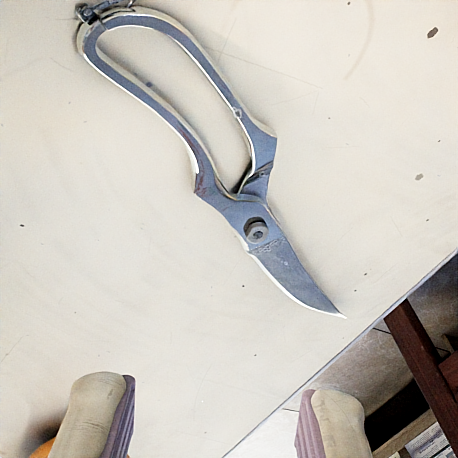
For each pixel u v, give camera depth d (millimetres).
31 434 425
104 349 384
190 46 255
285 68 284
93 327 368
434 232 391
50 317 353
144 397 430
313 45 280
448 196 371
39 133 274
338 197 348
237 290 379
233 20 262
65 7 241
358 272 398
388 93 309
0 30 240
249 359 432
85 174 295
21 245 313
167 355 405
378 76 300
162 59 266
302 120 306
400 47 292
